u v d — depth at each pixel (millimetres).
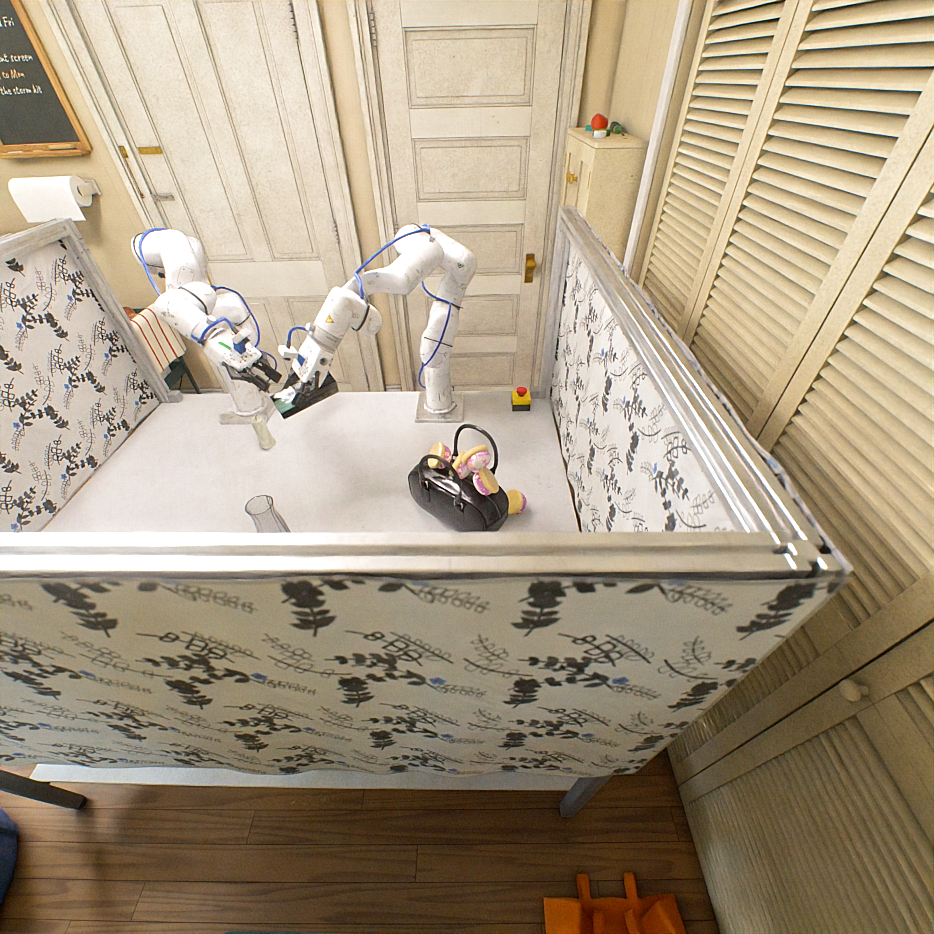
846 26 713
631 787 1340
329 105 1728
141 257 1124
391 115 1777
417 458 1456
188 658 448
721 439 456
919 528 596
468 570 343
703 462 474
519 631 398
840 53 716
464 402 1698
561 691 498
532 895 1165
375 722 595
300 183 1952
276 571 346
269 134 1822
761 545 356
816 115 764
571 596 353
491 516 1102
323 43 1606
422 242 1117
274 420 1632
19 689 534
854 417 699
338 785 1171
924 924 590
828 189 751
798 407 819
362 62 1642
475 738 624
